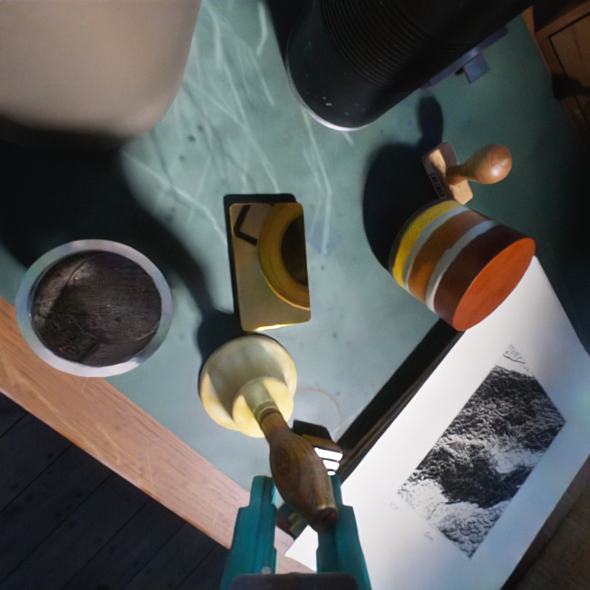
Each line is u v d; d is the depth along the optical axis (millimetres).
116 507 958
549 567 472
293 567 314
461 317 251
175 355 260
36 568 900
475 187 344
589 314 426
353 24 185
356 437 323
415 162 317
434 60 188
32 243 222
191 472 273
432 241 249
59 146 192
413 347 336
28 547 890
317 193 287
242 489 289
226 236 265
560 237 394
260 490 156
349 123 274
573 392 404
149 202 244
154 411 258
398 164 311
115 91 131
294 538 311
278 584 78
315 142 282
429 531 345
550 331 379
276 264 270
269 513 143
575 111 377
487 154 261
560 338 387
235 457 284
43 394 233
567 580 447
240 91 258
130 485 965
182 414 266
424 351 341
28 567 893
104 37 90
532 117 362
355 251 304
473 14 151
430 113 318
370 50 191
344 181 294
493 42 316
